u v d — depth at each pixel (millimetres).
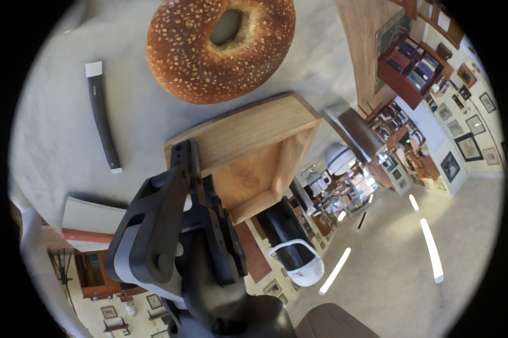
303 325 65
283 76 130
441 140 1911
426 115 2195
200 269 52
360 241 5113
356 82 1406
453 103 988
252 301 74
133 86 67
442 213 1716
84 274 954
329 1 61
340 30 93
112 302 1090
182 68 58
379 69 1262
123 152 101
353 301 2125
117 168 104
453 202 1453
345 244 6083
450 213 1388
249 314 52
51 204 53
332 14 74
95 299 782
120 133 86
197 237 67
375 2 394
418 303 714
